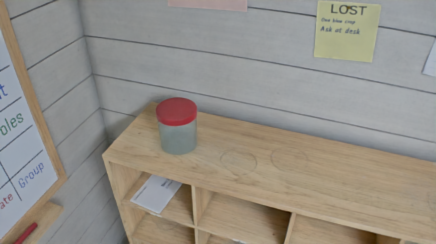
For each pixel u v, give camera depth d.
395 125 0.801
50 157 0.927
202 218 0.884
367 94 0.781
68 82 0.965
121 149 0.833
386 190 0.718
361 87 0.777
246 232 0.847
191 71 0.927
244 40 0.816
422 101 0.738
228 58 0.862
